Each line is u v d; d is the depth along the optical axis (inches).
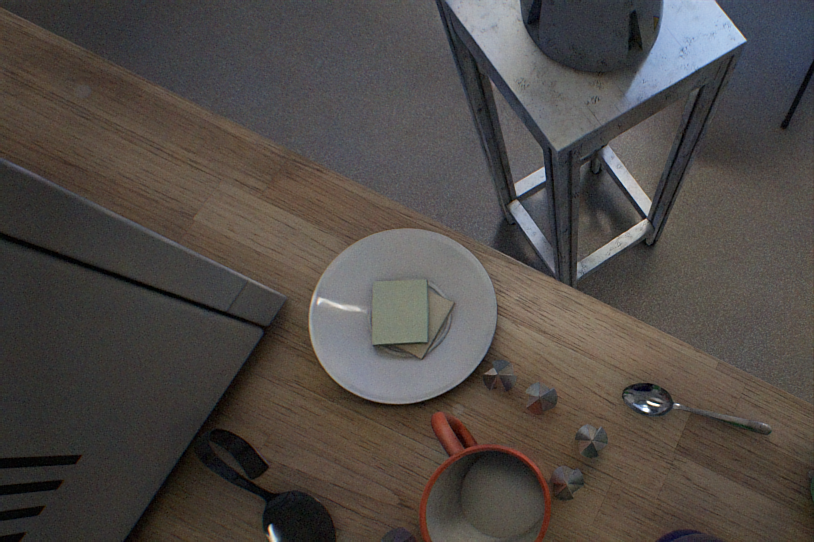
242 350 14.74
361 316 15.99
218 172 16.69
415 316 15.87
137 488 13.39
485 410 16.16
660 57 26.90
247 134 17.05
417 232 16.25
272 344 15.82
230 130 17.01
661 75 26.69
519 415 16.25
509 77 25.65
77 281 9.61
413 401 15.19
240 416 15.31
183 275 11.73
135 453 12.79
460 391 16.19
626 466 16.32
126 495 13.14
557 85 25.87
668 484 16.36
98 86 16.80
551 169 28.36
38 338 9.43
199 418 14.36
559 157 25.82
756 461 16.83
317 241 16.61
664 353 17.20
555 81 25.90
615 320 17.23
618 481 16.20
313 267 16.43
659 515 16.13
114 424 11.82
